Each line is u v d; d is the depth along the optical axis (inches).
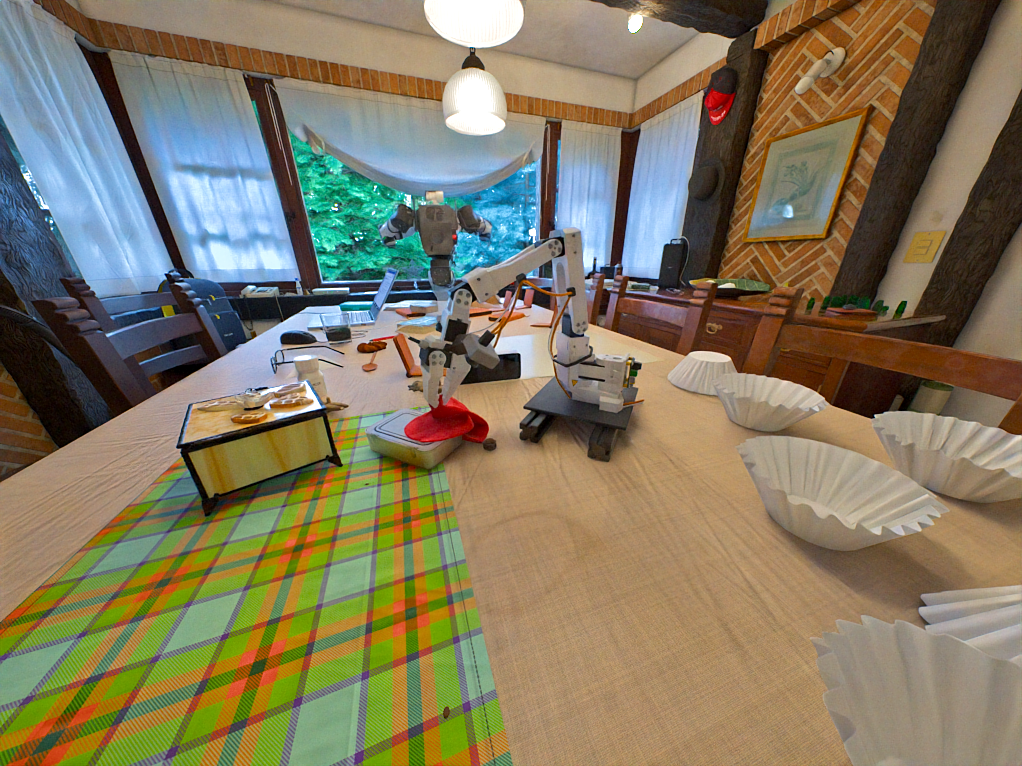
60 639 9.05
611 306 49.90
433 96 90.79
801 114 67.32
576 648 8.73
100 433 19.37
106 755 6.95
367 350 35.40
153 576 10.76
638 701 7.71
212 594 10.17
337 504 13.79
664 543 11.89
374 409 22.47
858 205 61.02
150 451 17.74
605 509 13.49
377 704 7.65
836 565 11.06
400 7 76.71
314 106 84.42
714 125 79.91
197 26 72.92
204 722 7.40
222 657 8.58
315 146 86.76
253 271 91.12
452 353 16.58
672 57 94.56
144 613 9.66
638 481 15.16
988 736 6.53
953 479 13.73
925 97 49.73
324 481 15.21
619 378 18.88
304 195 224.39
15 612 9.75
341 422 20.64
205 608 9.77
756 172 76.73
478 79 46.96
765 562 11.16
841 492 13.40
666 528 12.55
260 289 92.49
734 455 17.11
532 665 8.38
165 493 14.53
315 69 80.96
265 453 13.95
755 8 67.50
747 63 71.37
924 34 49.44
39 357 49.14
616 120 110.11
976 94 48.26
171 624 9.36
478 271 15.55
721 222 83.06
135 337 29.41
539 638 8.96
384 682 8.04
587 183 114.44
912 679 7.14
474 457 17.03
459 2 34.67
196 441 12.51
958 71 47.29
